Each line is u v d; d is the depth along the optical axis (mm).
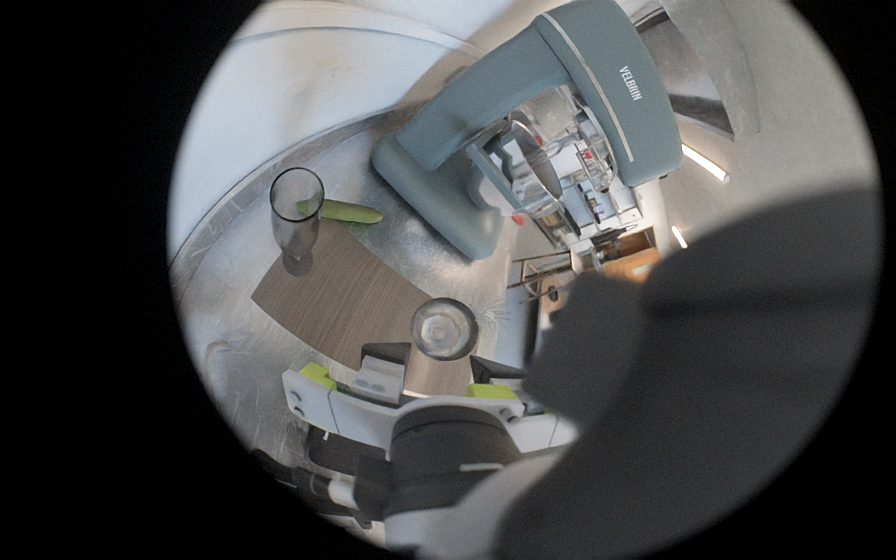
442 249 476
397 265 353
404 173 365
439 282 430
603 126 314
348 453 76
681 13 259
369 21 79
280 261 148
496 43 398
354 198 305
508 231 793
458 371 358
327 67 102
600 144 361
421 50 233
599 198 3446
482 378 108
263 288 109
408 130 358
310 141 186
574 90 335
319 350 157
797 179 325
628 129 304
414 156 394
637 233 8792
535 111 1429
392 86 290
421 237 432
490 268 611
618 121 297
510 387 91
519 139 521
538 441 67
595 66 235
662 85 236
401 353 89
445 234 464
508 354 1698
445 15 164
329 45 73
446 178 478
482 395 70
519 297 2252
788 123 250
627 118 290
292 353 115
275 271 136
